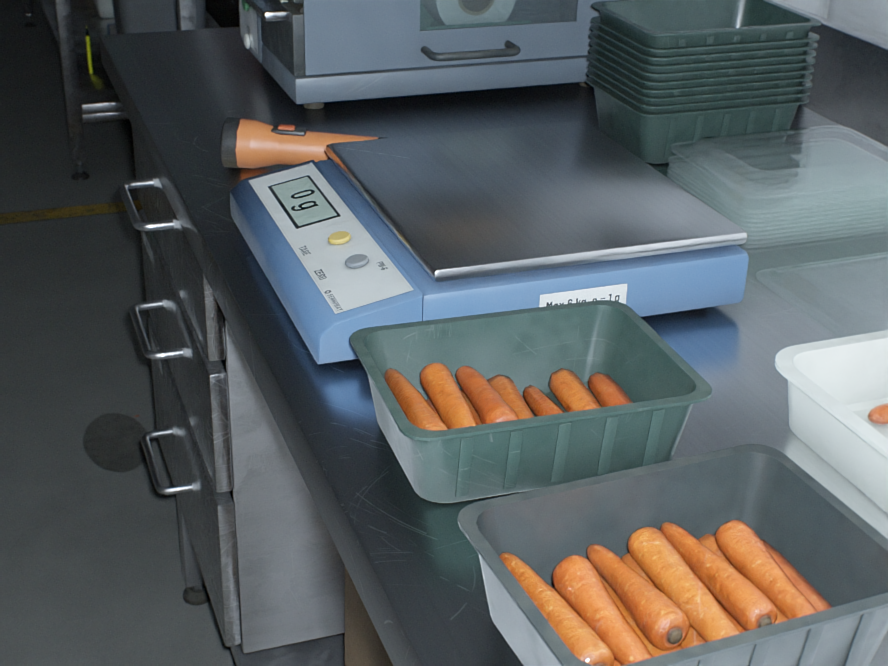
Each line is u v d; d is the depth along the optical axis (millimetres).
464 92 1564
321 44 1441
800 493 716
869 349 887
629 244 980
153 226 1471
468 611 700
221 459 1425
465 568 734
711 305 1022
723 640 594
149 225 1469
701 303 1016
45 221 3570
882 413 871
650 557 679
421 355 878
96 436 2584
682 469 725
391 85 1489
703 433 871
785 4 1567
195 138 1389
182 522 2055
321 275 979
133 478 2454
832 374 882
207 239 1146
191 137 1392
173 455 1783
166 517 2344
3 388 2746
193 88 1553
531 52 1530
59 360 2862
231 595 1505
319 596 1546
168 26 4054
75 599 2133
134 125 1519
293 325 1000
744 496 745
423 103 1520
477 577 727
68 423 2626
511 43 1501
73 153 3825
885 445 764
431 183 1086
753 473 741
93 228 3533
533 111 1502
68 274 3264
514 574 670
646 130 1324
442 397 824
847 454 811
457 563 738
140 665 1996
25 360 2858
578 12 1528
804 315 1036
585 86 1597
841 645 636
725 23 1439
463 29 1489
